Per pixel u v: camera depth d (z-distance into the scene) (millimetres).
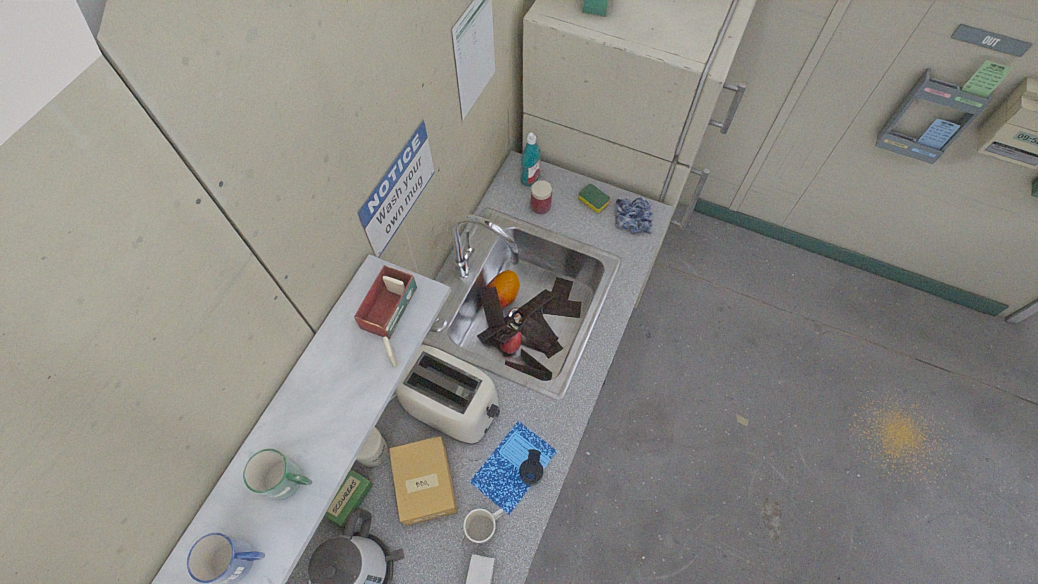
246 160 919
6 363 673
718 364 2756
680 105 1730
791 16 2106
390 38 1168
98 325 773
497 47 1700
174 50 729
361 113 1171
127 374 851
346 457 1189
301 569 1516
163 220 810
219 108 830
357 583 1329
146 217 782
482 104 1755
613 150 2003
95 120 667
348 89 1100
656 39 1671
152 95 724
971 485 2506
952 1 1854
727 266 3005
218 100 823
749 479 2513
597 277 2019
